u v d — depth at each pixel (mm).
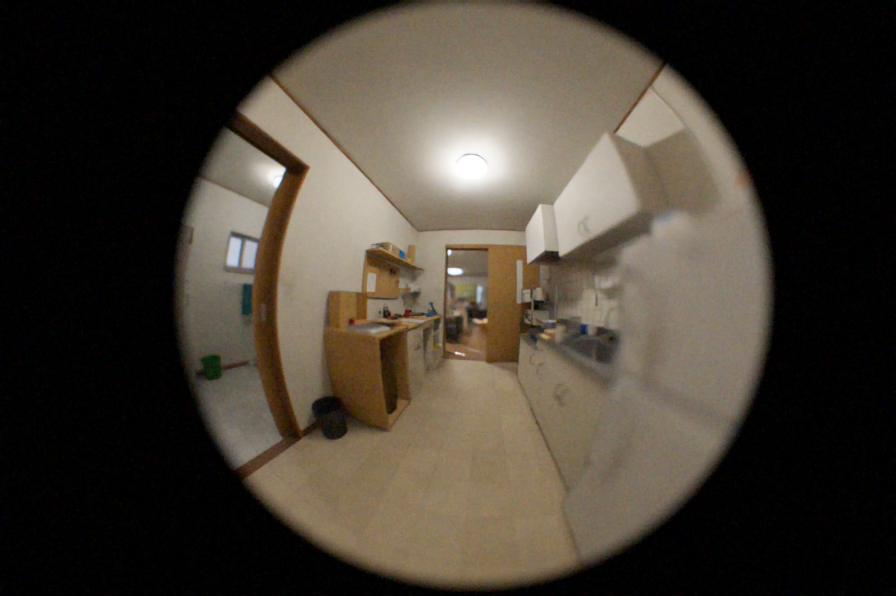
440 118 746
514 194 1695
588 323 1253
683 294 174
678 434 100
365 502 295
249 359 802
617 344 791
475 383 1834
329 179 821
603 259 1045
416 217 2300
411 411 1186
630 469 162
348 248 1207
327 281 995
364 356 913
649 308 270
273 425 433
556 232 1330
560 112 605
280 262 573
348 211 1126
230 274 685
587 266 1300
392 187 1513
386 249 1585
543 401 972
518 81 450
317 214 807
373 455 621
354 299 1303
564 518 248
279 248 555
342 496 273
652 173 423
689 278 159
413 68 354
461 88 522
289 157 440
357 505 261
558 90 451
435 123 786
